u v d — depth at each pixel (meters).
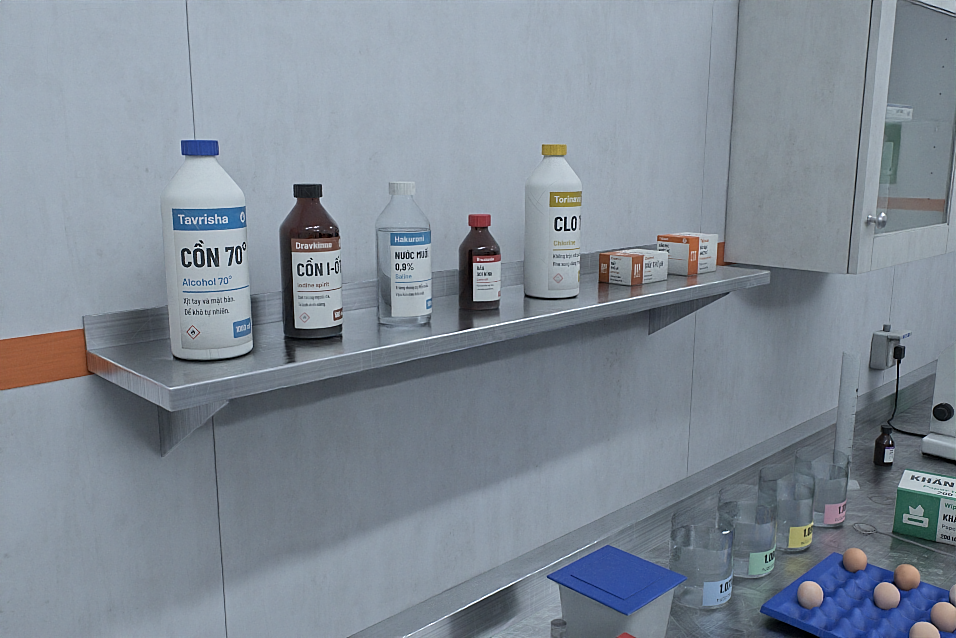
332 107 1.152
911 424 2.589
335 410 1.231
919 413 2.698
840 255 1.733
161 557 1.075
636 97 1.617
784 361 2.222
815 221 1.761
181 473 1.077
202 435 1.089
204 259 0.895
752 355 2.095
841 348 2.468
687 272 1.560
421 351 1.036
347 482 1.266
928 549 1.773
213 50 1.024
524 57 1.393
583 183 1.545
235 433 1.122
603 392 1.683
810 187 1.758
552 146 1.290
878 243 1.772
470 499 1.459
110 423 1.004
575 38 1.472
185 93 1.008
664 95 1.679
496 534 1.520
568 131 1.495
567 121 1.490
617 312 1.305
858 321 2.527
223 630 1.154
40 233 0.920
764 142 1.817
